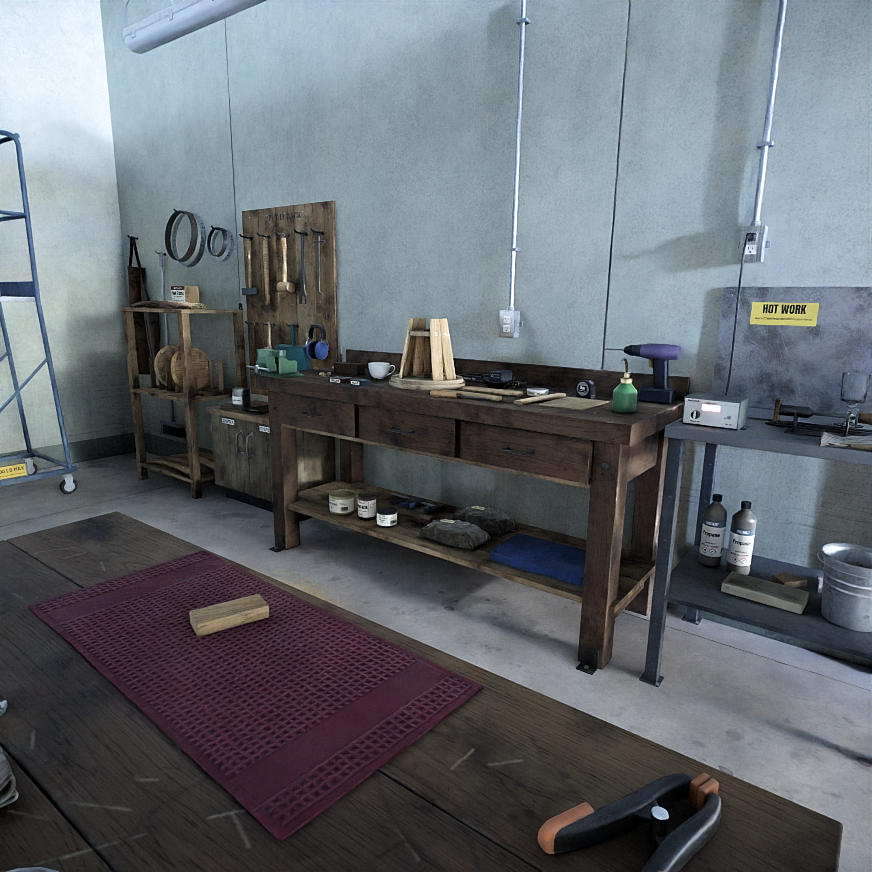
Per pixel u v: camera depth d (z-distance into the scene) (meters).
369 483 3.402
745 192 2.079
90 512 3.473
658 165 2.229
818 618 1.790
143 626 0.765
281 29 3.224
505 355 2.745
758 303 2.100
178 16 2.624
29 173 4.000
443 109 2.724
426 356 2.580
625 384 2.010
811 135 1.943
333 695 0.638
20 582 0.883
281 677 0.667
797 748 1.709
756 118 2.024
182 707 0.615
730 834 0.483
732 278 2.146
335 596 2.539
